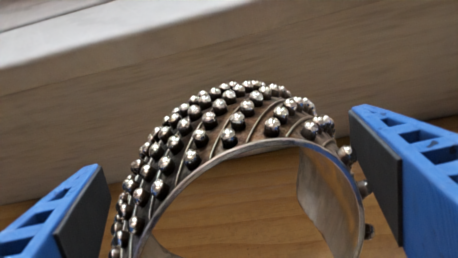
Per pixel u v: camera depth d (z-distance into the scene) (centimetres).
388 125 10.1
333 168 11.9
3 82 31.5
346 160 9.4
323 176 12.7
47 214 9.5
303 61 37.1
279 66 37.3
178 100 40.2
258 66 37.2
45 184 51.1
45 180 50.4
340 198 11.6
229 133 8.9
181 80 38.0
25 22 32.1
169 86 38.6
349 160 9.4
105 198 11.5
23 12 32.7
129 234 9.8
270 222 43.9
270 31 34.1
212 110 10.8
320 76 38.7
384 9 33.1
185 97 39.9
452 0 32.8
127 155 47.2
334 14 33.1
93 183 10.8
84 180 10.6
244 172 47.4
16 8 33.2
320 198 12.9
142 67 36.4
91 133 43.5
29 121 41.4
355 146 11.1
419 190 7.6
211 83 38.6
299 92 40.4
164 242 45.9
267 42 35.0
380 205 9.8
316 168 13.2
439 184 6.8
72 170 49.0
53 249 8.4
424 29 35.0
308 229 42.6
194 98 12.1
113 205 49.8
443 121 44.3
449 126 43.9
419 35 35.5
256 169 47.2
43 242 8.1
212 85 38.8
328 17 33.3
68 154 46.3
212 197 47.0
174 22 28.2
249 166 47.6
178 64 36.4
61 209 9.2
